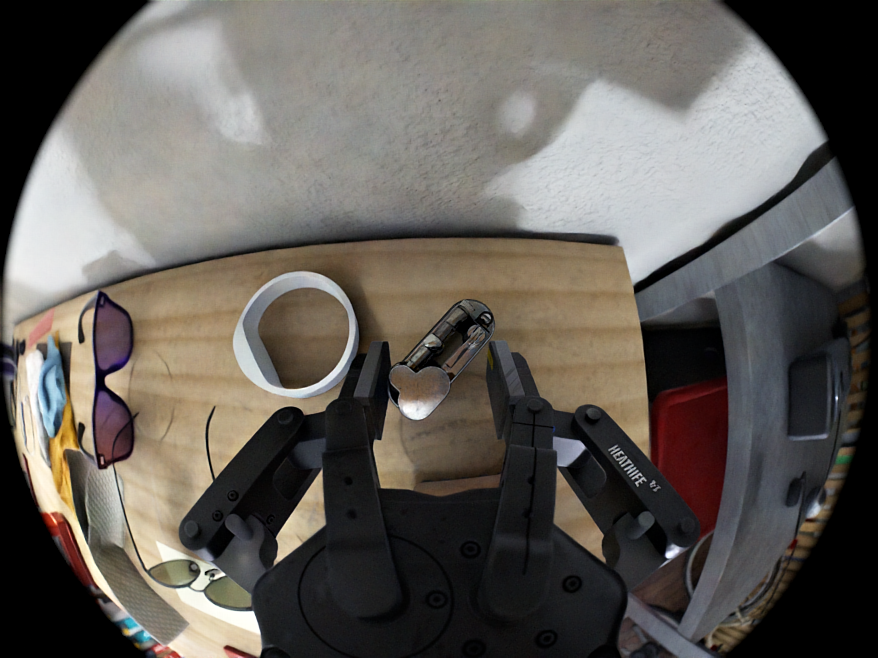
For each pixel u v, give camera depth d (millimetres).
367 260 188
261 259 186
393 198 160
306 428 86
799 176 59
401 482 160
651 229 191
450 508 61
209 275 182
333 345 176
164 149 79
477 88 91
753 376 141
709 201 133
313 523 151
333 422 84
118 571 80
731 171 97
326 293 182
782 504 110
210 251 185
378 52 71
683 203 147
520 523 51
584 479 83
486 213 188
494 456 165
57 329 154
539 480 61
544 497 56
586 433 78
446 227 206
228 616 117
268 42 54
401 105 97
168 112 62
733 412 157
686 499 287
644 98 79
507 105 99
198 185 113
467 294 186
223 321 175
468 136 115
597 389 176
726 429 311
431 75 84
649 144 105
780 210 90
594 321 186
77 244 107
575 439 82
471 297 185
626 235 202
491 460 165
